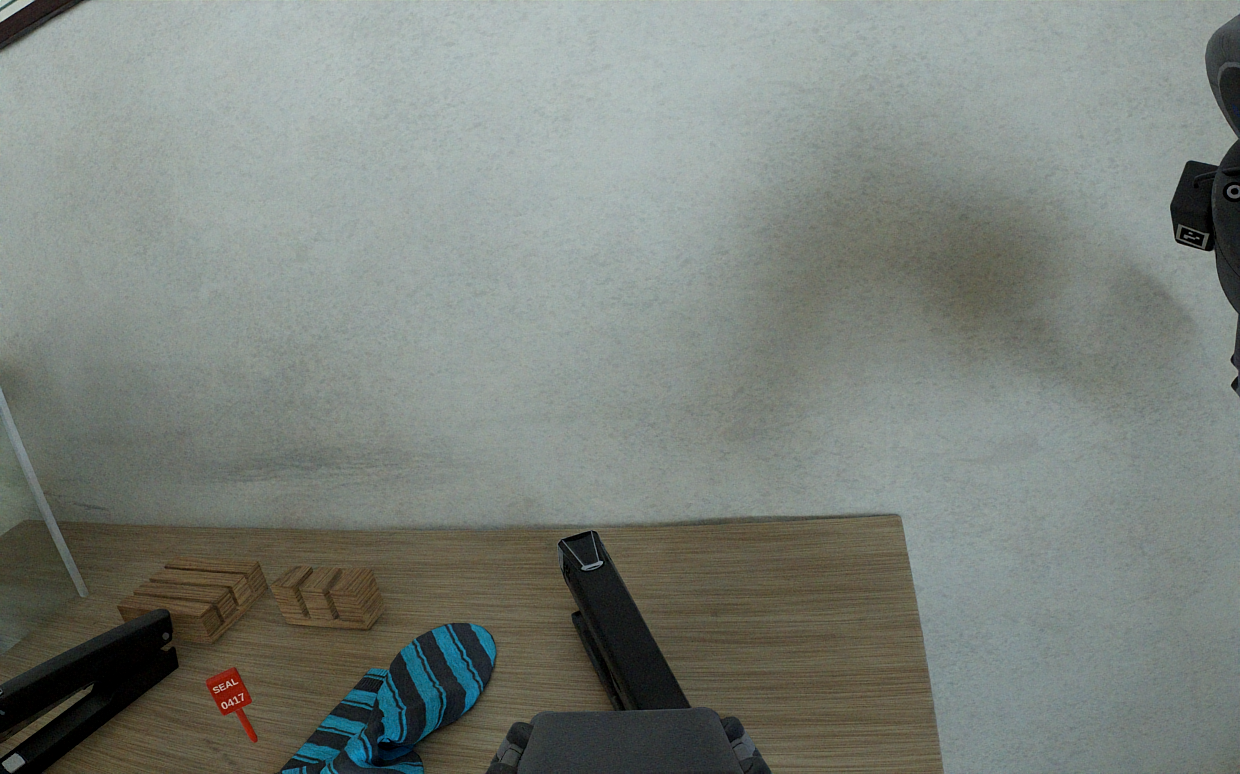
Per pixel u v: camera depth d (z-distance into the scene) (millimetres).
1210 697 585
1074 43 439
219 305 680
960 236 507
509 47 533
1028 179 481
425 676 481
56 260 717
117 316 720
